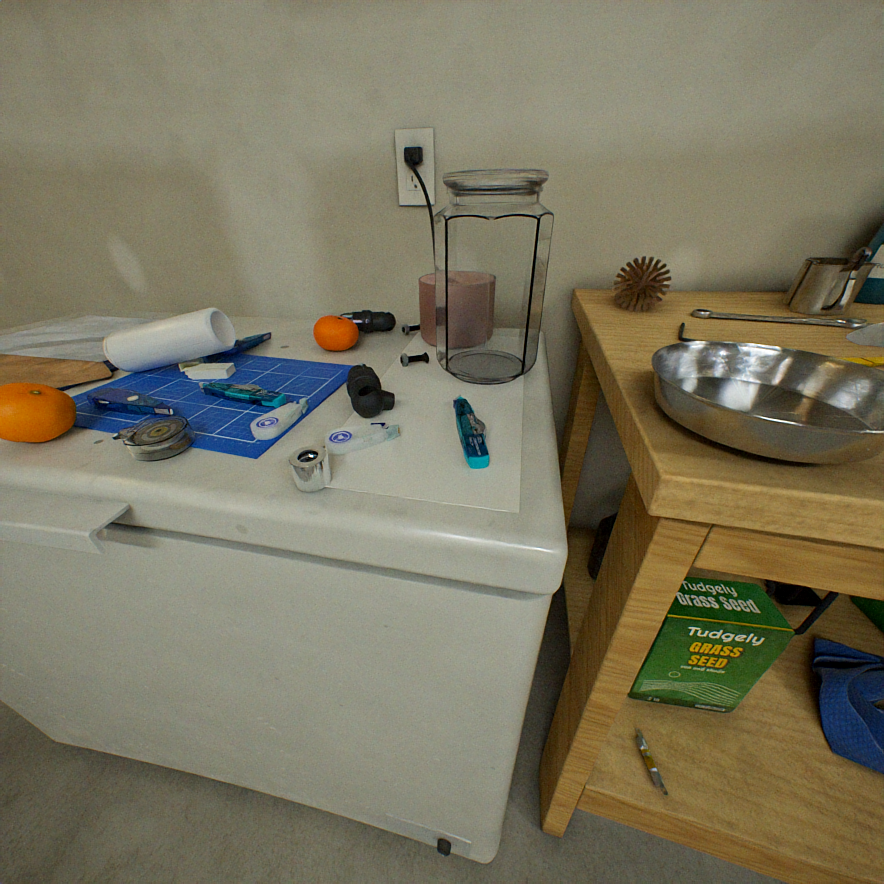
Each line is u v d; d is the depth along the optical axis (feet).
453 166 2.176
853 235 1.996
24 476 1.114
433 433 1.236
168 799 2.586
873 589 0.978
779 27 1.705
